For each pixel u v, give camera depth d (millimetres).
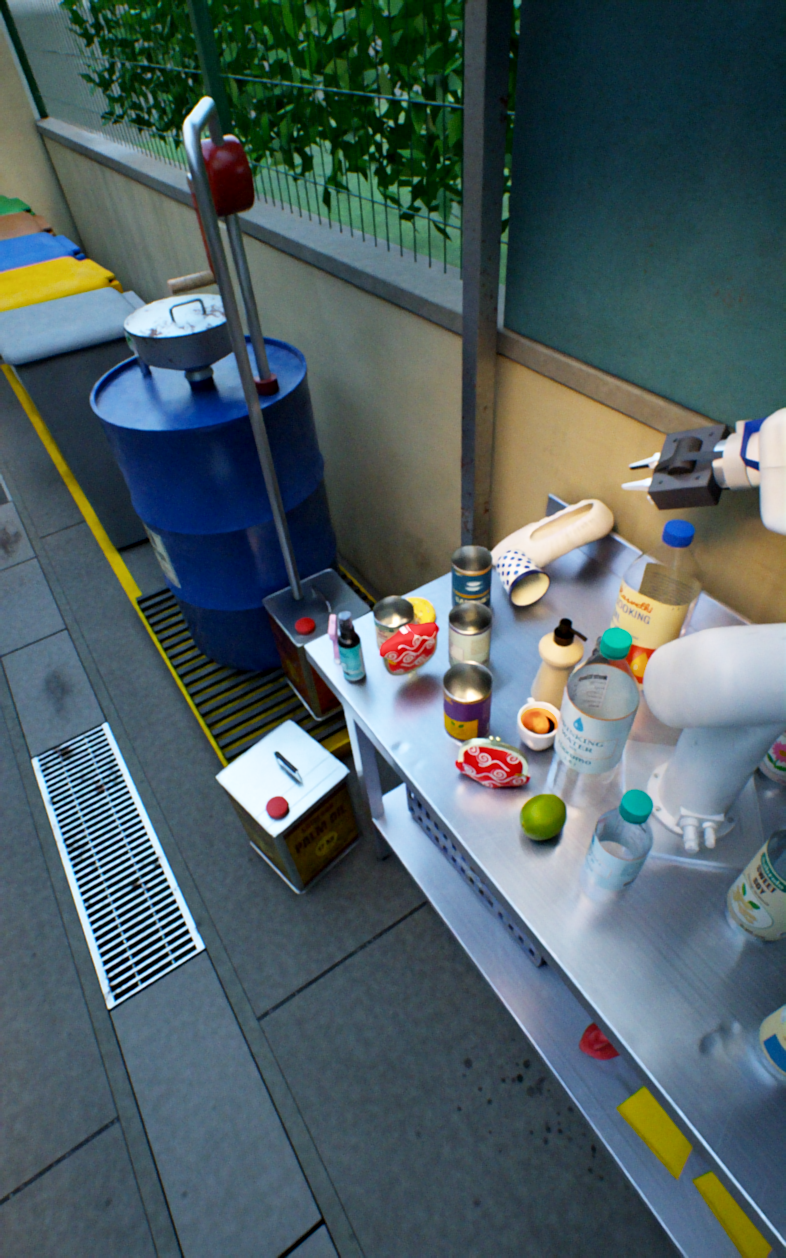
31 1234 1286
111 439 1644
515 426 1385
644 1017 735
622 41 847
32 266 2756
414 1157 1332
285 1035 1500
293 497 1799
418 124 1704
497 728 1026
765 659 561
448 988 1549
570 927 809
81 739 2145
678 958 776
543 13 921
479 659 1080
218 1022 1528
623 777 945
